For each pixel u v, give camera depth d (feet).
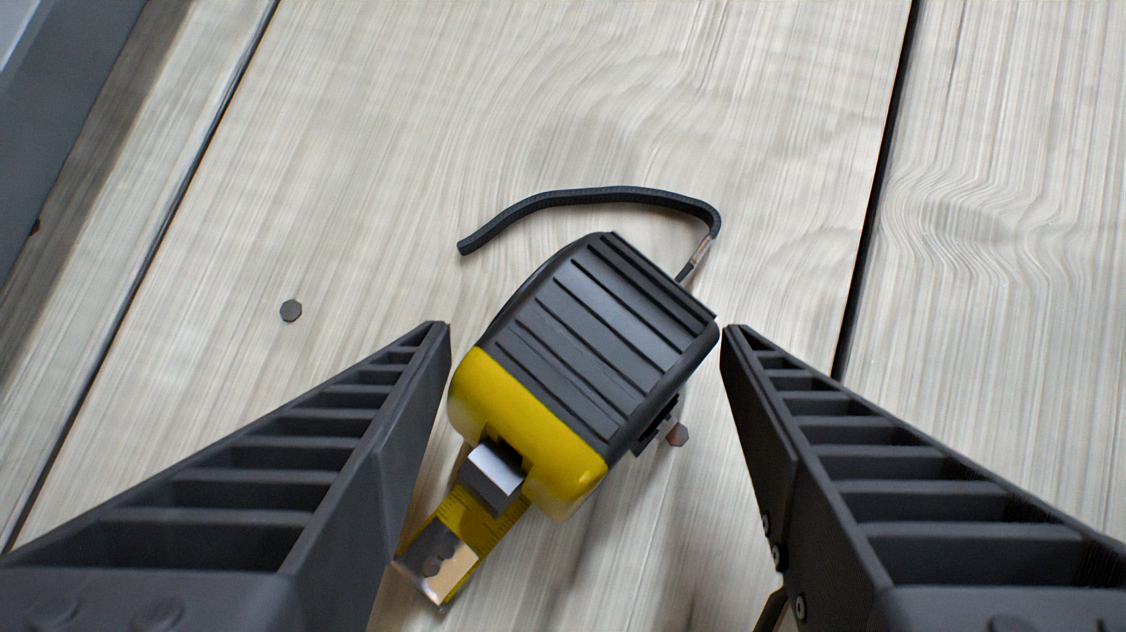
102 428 0.614
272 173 0.675
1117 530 0.570
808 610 0.309
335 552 0.284
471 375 0.444
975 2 0.704
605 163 0.669
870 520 0.302
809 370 0.418
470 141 0.678
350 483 0.302
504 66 0.699
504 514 0.569
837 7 0.708
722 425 0.602
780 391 0.390
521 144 0.676
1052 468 0.584
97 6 0.648
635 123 0.679
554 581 0.572
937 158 0.661
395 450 0.361
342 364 0.624
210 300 0.643
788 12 0.708
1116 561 0.256
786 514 0.337
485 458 0.473
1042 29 0.694
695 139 0.673
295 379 0.621
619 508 0.586
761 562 0.572
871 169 0.662
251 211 0.665
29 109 0.605
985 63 0.686
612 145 0.673
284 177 0.673
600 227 0.652
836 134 0.671
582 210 0.657
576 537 0.581
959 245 0.637
